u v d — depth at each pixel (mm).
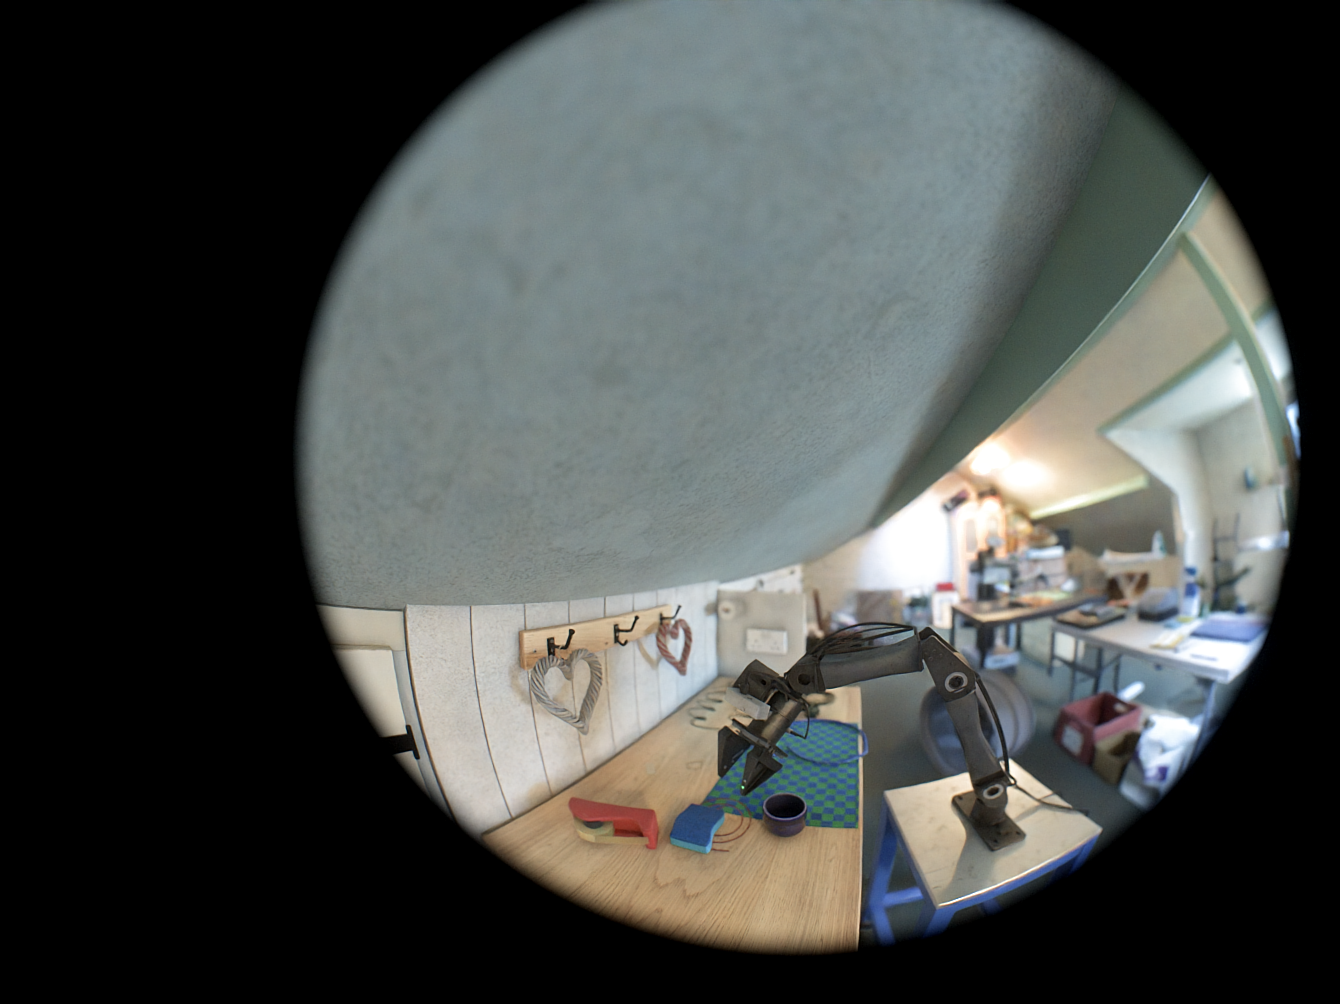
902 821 338
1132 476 2278
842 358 333
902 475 1634
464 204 57
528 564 302
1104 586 2976
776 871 211
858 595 4958
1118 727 694
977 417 895
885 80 92
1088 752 704
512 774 220
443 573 203
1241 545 1028
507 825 140
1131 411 1739
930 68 87
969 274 312
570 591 451
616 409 214
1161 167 110
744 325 220
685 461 333
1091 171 203
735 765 508
